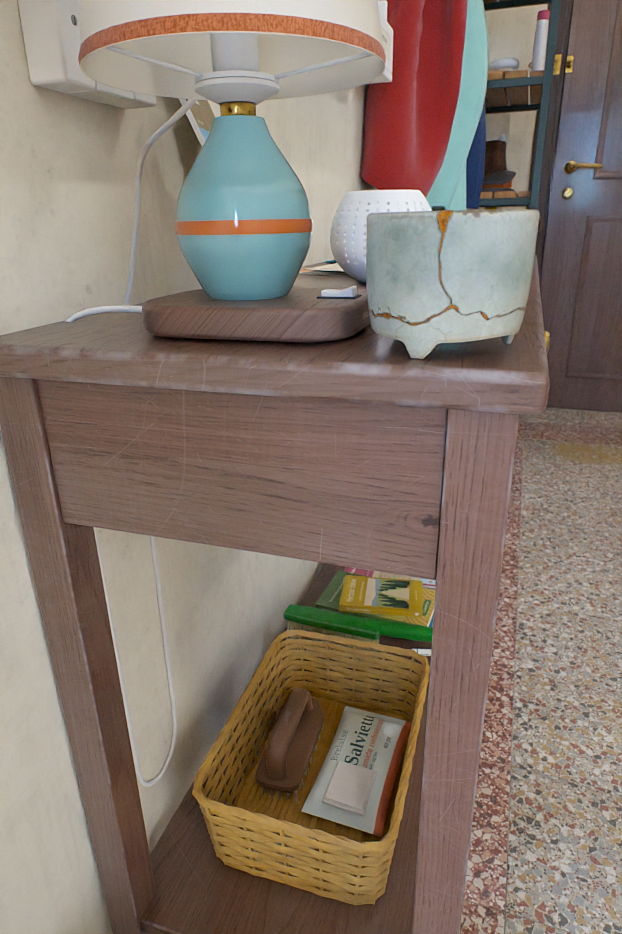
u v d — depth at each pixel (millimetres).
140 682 657
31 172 443
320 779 736
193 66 435
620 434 2596
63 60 419
